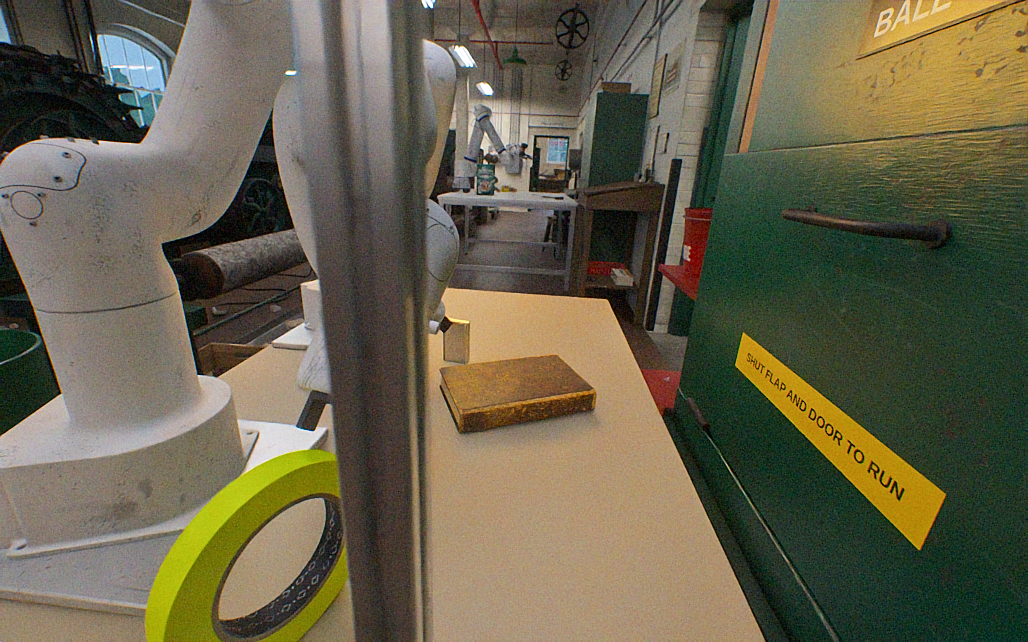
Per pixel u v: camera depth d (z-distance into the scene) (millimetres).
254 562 310
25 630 259
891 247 337
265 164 6931
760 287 529
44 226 255
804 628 404
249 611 277
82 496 292
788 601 431
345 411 101
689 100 2656
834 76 451
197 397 351
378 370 97
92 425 301
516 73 11033
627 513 373
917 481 301
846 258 385
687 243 1640
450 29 8332
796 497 432
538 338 755
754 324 537
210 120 360
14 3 5818
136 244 286
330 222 87
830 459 387
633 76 4322
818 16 485
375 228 86
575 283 3915
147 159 309
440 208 315
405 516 110
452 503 374
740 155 607
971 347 271
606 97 3589
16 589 273
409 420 101
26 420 322
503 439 467
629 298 3809
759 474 503
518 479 407
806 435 423
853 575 353
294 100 273
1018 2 277
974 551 261
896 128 366
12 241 259
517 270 4039
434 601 289
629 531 354
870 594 334
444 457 433
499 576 309
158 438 309
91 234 266
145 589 276
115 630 262
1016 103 274
